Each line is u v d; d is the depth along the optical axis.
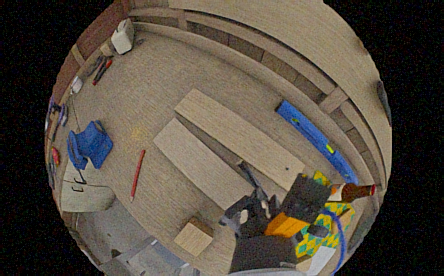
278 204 0.219
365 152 0.353
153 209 0.373
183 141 0.407
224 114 0.429
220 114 0.429
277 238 0.117
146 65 0.516
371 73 0.124
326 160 0.412
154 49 0.545
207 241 0.291
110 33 0.548
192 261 0.330
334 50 0.194
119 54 0.558
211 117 0.426
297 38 0.250
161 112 0.453
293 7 0.172
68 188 0.473
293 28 0.231
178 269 0.813
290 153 0.399
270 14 0.234
